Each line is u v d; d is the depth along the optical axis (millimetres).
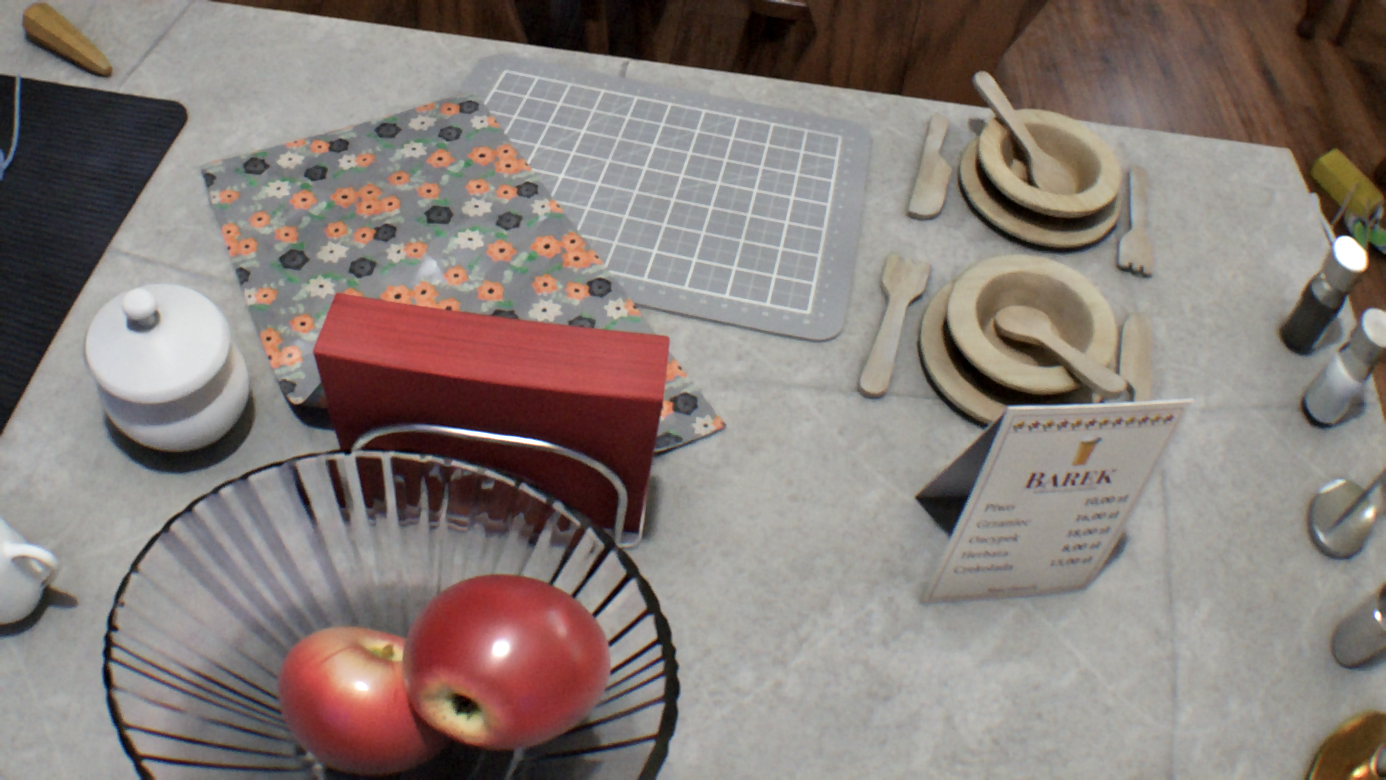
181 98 764
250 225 653
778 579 450
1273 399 509
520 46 833
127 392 452
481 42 836
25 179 671
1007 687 379
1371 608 315
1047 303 577
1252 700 327
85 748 334
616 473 433
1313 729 291
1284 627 362
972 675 389
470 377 411
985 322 575
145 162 695
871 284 623
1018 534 408
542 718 280
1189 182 696
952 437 520
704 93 783
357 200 676
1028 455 390
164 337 470
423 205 673
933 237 657
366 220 660
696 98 777
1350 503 415
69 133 717
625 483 445
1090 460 389
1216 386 527
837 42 1080
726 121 755
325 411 535
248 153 712
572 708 287
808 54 1094
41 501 458
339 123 746
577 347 426
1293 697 318
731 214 674
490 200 679
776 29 1535
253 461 502
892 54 1072
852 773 350
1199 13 2347
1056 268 582
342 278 619
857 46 1076
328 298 604
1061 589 422
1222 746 308
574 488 453
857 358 573
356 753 301
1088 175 672
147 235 640
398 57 816
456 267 629
